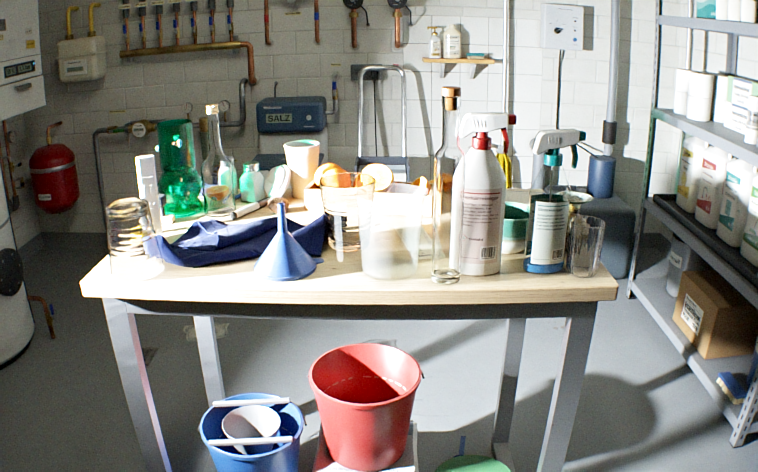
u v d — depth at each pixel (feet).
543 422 6.222
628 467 5.358
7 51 8.020
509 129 10.211
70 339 7.920
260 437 5.325
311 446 5.993
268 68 9.998
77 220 11.118
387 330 8.315
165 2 9.618
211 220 4.168
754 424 5.219
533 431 6.088
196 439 6.039
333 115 10.250
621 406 6.354
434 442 6.020
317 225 3.819
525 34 9.617
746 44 7.201
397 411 4.637
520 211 3.869
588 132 10.153
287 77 10.049
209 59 9.970
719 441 5.489
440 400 6.733
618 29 9.142
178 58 9.969
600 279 3.336
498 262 3.438
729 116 6.568
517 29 9.595
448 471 4.678
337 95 9.785
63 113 10.363
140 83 10.137
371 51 9.843
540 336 8.007
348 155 10.487
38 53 8.995
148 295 3.371
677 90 7.410
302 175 4.783
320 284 3.367
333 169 4.557
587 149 10.267
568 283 3.304
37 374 6.999
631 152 10.237
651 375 6.885
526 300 3.289
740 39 7.353
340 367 5.321
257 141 10.454
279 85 10.096
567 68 9.779
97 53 9.426
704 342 6.571
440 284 3.343
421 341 8.012
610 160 9.492
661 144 10.148
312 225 3.812
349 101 10.156
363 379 5.417
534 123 10.150
